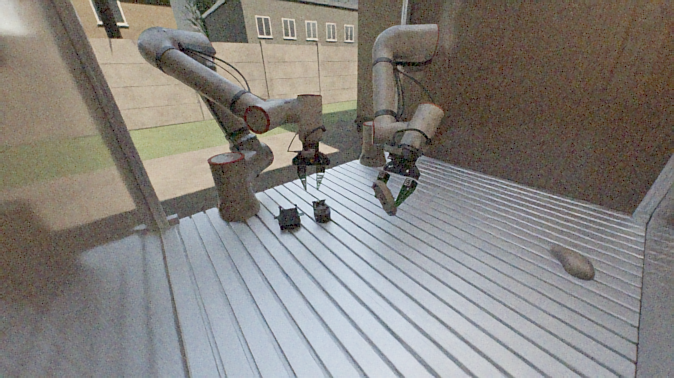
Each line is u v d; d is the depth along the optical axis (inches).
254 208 33.11
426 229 29.30
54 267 6.26
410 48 34.00
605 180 32.15
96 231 9.97
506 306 20.04
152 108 230.95
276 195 38.19
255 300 20.91
